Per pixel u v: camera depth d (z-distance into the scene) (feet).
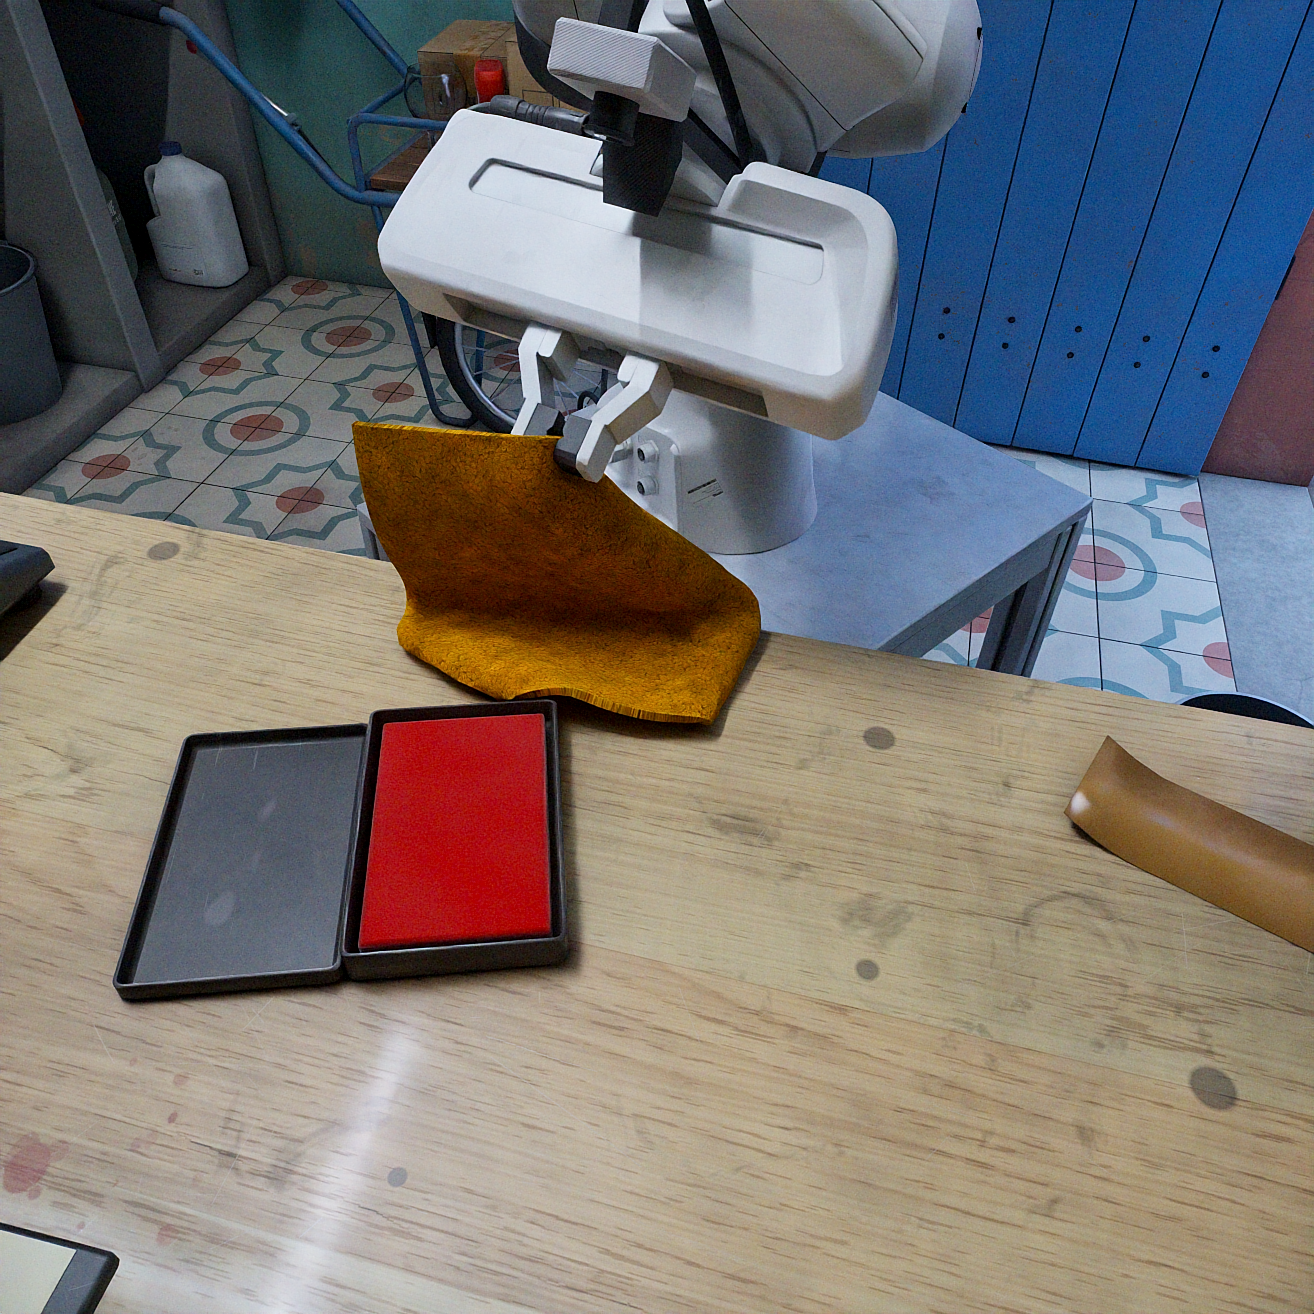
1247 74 5.195
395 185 6.036
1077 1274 0.953
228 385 7.323
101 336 6.984
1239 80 5.220
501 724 1.358
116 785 1.337
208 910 1.197
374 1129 1.036
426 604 1.559
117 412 7.020
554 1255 0.958
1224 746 1.414
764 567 2.689
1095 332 6.219
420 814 1.253
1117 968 1.174
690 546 1.472
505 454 1.297
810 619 2.549
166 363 7.397
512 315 1.393
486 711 1.381
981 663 3.361
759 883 1.247
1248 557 6.119
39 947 1.172
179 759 1.330
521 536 1.381
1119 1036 1.117
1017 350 6.419
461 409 7.145
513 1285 0.940
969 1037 1.114
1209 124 5.377
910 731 1.425
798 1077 1.080
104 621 1.556
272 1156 1.016
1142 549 6.158
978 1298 0.938
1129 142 5.528
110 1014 1.117
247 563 1.658
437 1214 0.981
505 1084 1.070
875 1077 1.081
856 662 1.519
